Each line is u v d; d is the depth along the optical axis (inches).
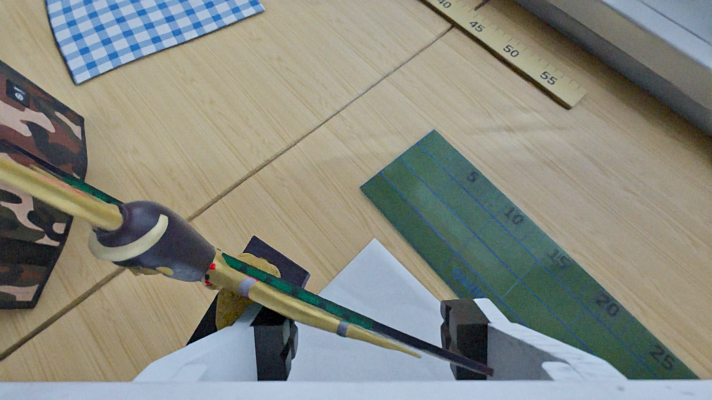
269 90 12.44
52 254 9.76
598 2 11.90
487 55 13.25
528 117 12.18
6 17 13.58
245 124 11.87
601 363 2.42
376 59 13.08
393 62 13.04
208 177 11.08
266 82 12.57
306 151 11.50
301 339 9.25
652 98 12.60
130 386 1.98
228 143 11.57
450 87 12.63
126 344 9.16
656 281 10.04
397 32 13.63
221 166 11.23
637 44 11.80
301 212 10.67
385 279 9.90
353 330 2.84
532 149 11.68
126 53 12.80
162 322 9.39
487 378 3.20
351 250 10.24
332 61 13.01
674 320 9.64
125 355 9.06
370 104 12.28
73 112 11.33
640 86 13.13
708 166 11.55
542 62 12.90
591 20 12.45
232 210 10.66
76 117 11.42
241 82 12.56
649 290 9.94
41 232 9.34
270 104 12.21
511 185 11.15
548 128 12.02
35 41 13.13
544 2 13.90
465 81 12.75
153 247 2.57
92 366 8.95
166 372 2.50
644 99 12.57
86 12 13.57
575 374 2.30
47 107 10.16
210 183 11.00
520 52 13.08
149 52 12.84
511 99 12.47
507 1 14.41
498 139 11.81
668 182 11.29
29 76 12.49
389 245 10.32
